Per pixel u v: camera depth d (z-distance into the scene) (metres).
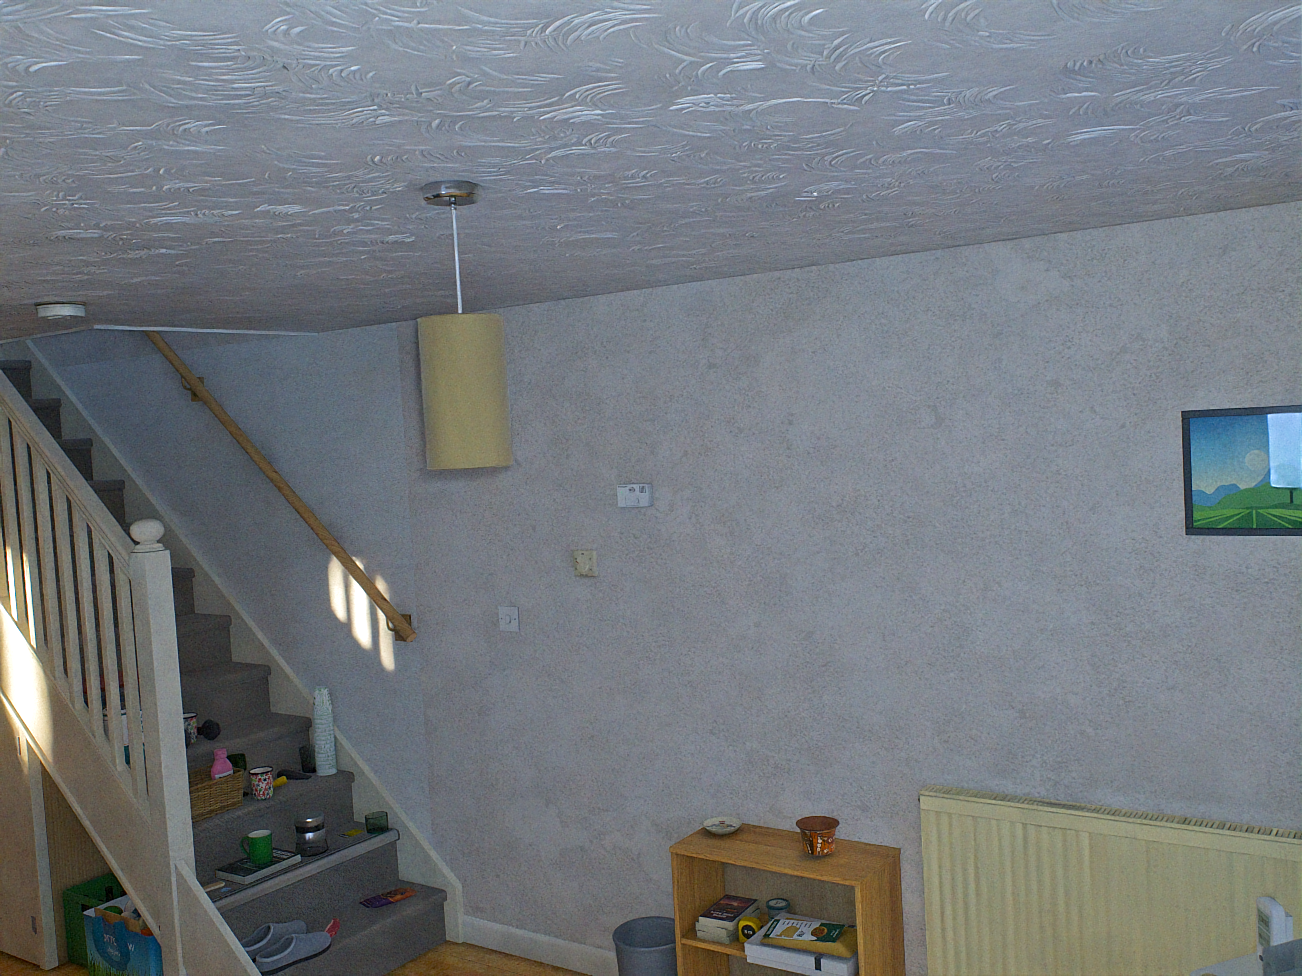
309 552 4.750
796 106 1.636
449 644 4.362
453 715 4.379
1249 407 2.825
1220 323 2.860
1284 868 2.799
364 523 4.561
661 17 1.243
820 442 3.470
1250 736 2.895
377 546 4.532
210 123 1.538
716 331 3.634
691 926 3.599
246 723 4.730
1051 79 1.575
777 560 3.579
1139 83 1.621
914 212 2.583
